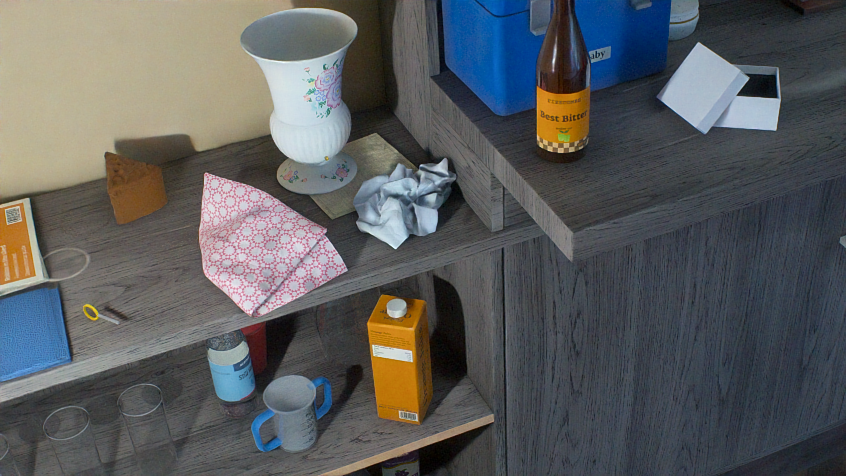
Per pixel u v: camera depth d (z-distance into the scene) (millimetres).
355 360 1899
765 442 2139
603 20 1497
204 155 1765
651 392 1911
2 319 1455
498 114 1518
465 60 1561
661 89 1561
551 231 1368
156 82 1688
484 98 1537
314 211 1628
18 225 1615
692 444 2044
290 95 1570
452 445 2072
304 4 1715
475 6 1475
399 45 1712
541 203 1372
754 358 1977
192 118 1744
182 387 1869
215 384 1771
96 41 1616
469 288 1724
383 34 1770
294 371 1885
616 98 1548
